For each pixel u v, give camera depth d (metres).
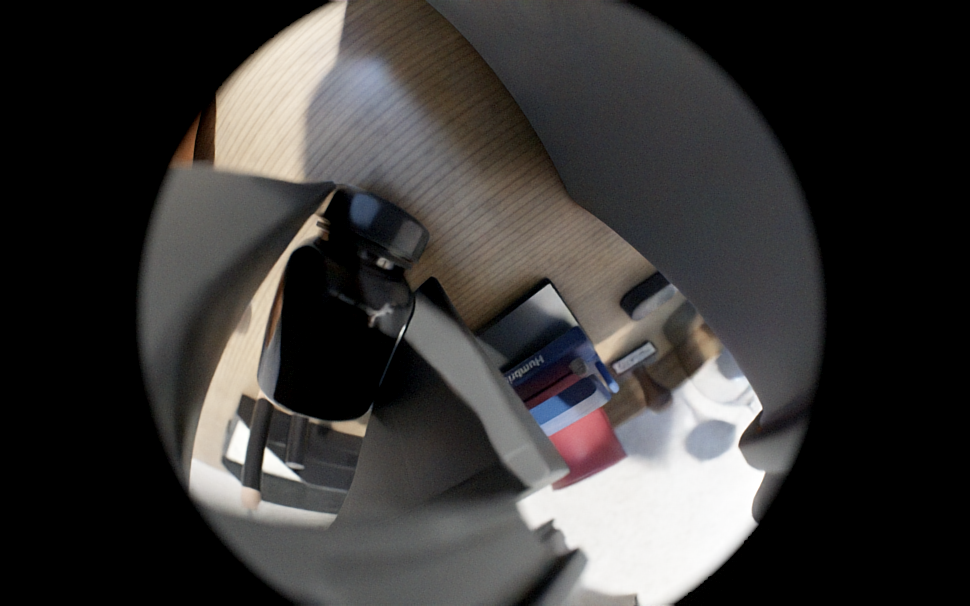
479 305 0.146
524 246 0.126
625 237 0.076
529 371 0.157
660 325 0.231
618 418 0.289
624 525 0.221
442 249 0.116
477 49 0.055
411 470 0.056
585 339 0.145
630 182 0.051
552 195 0.110
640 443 0.275
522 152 0.093
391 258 0.071
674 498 0.204
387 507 0.054
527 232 0.121
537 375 0.156
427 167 0.089
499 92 0.074
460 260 0.123
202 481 0.213
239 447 0.184
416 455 0.058
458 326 0.072
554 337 0.169
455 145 0.086
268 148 0.061
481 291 0.139
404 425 0.065
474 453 0.051
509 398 0.059
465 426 0.056
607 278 0.159
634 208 0.058
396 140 0.078
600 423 0.199
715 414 0.227
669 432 0.258
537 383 0.164
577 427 0.197
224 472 0.269
